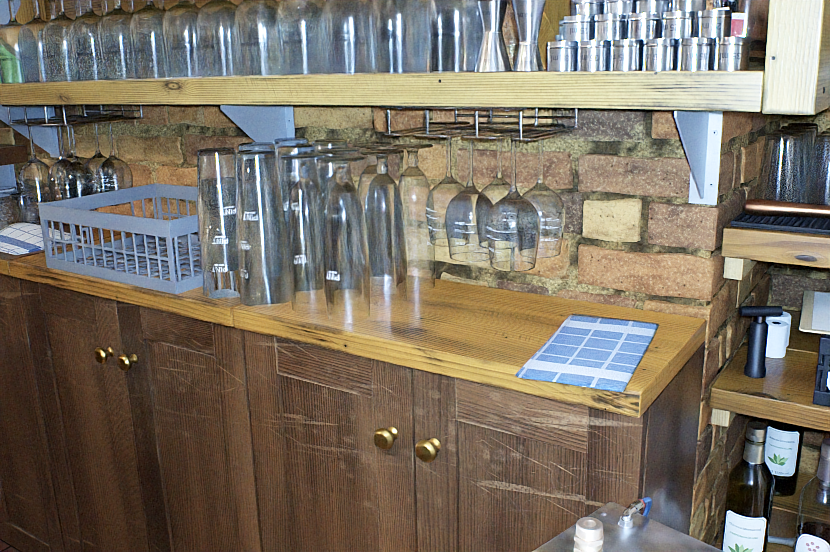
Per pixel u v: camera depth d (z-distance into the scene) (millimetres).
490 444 1098
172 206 1802
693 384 1151
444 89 1079
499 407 1066
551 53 987
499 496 1110
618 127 1191
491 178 1332
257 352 1308
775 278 1646
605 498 1007
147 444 1553
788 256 1116
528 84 1010
